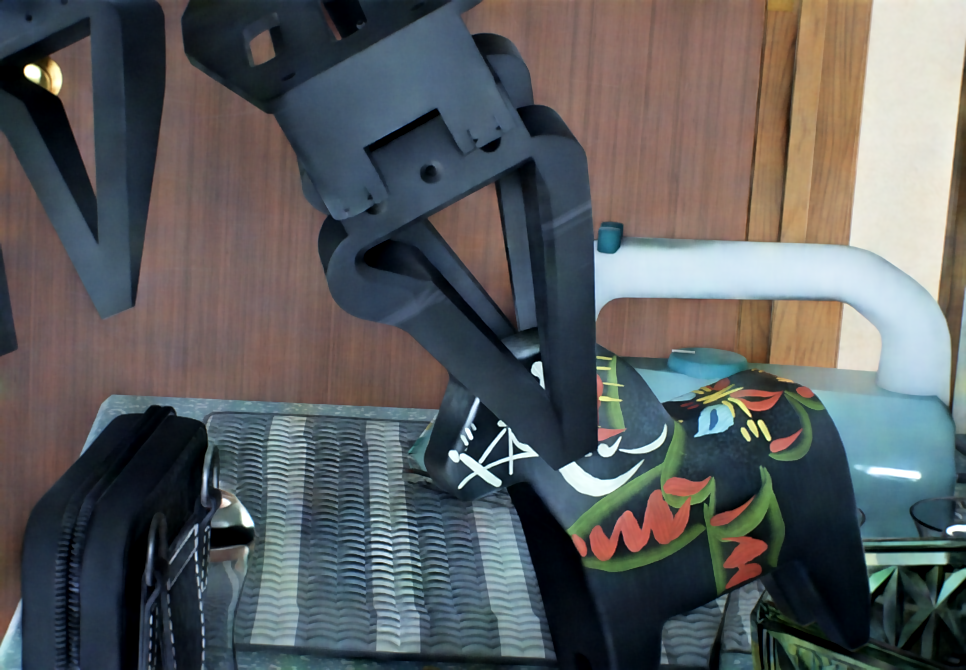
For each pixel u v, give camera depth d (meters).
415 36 0.382
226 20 0.445
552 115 0.441
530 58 2.690
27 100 0.598
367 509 1.187
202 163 2.684
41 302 2.704
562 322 0.452
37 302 2.704
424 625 1.021
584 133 2.716
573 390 0.466
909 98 2.897
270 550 1.111
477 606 1.051
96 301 0.593
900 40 2.880
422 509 1.193
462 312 0.447
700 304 2.775
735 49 2.709
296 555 1.107
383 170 0.426
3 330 0.540
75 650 0.574
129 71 0.583
